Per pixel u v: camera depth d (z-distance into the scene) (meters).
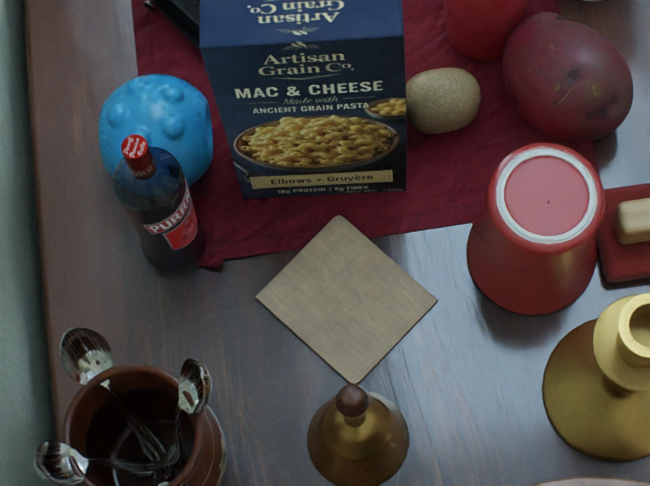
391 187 0.915
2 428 0.812
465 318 0.895
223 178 0.934
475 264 0.889
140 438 0.846
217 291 0.910
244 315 0.904
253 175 0.889
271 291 0.904
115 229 0.928
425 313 0.896
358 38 0.729
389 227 0.917
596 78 0.870
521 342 0.888
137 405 0.865
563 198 0.809
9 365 0.856
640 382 0.770
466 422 0.873
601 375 0.856
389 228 0.917
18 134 0.988
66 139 0.951
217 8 0.738
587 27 0.891
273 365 0.892
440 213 0.918
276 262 0.914
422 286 0.900
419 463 0.866
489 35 0.915
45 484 0.900
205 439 0.806
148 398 0.861
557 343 0.887
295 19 0.734
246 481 0.868
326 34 0.730
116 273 0.918
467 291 0.901
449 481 0.861
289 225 0.921
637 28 0.957
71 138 0.951
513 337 0.889
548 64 0.877
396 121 0.821
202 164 0.890
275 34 0.732
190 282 0.913
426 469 0.865
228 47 0.732
